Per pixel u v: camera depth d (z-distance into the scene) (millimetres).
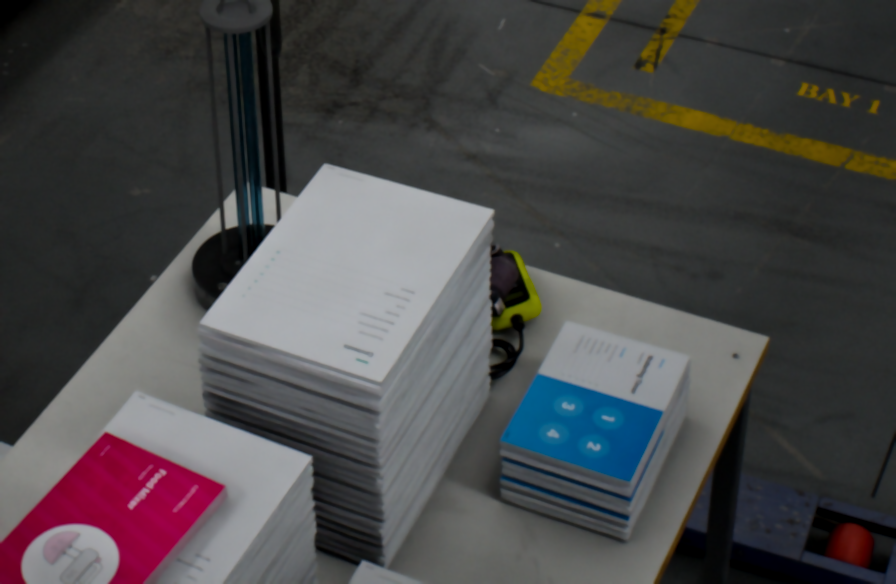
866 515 3105
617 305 2403
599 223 3885
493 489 2165
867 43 4339
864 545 3068
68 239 3965
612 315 2389
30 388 3606
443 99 4279
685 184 3968
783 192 3923
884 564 3111
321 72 4400
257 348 1986
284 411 2016
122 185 4103
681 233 3841
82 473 1901
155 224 3986
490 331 2225
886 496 3231
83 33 4606
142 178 4118
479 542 2102
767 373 3496
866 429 3362
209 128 4251
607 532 2088
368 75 4377
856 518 3105
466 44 4452
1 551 1824
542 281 2451
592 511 2080
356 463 2000
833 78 4237
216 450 1935
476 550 2093
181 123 4274
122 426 1973
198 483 1879
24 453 2265
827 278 3697
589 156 4070
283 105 4303
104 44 4560
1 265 3911
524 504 2131
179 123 4275
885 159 3985
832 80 4231
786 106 4165
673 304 3670
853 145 4034
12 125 4314
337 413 1972
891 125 4081
